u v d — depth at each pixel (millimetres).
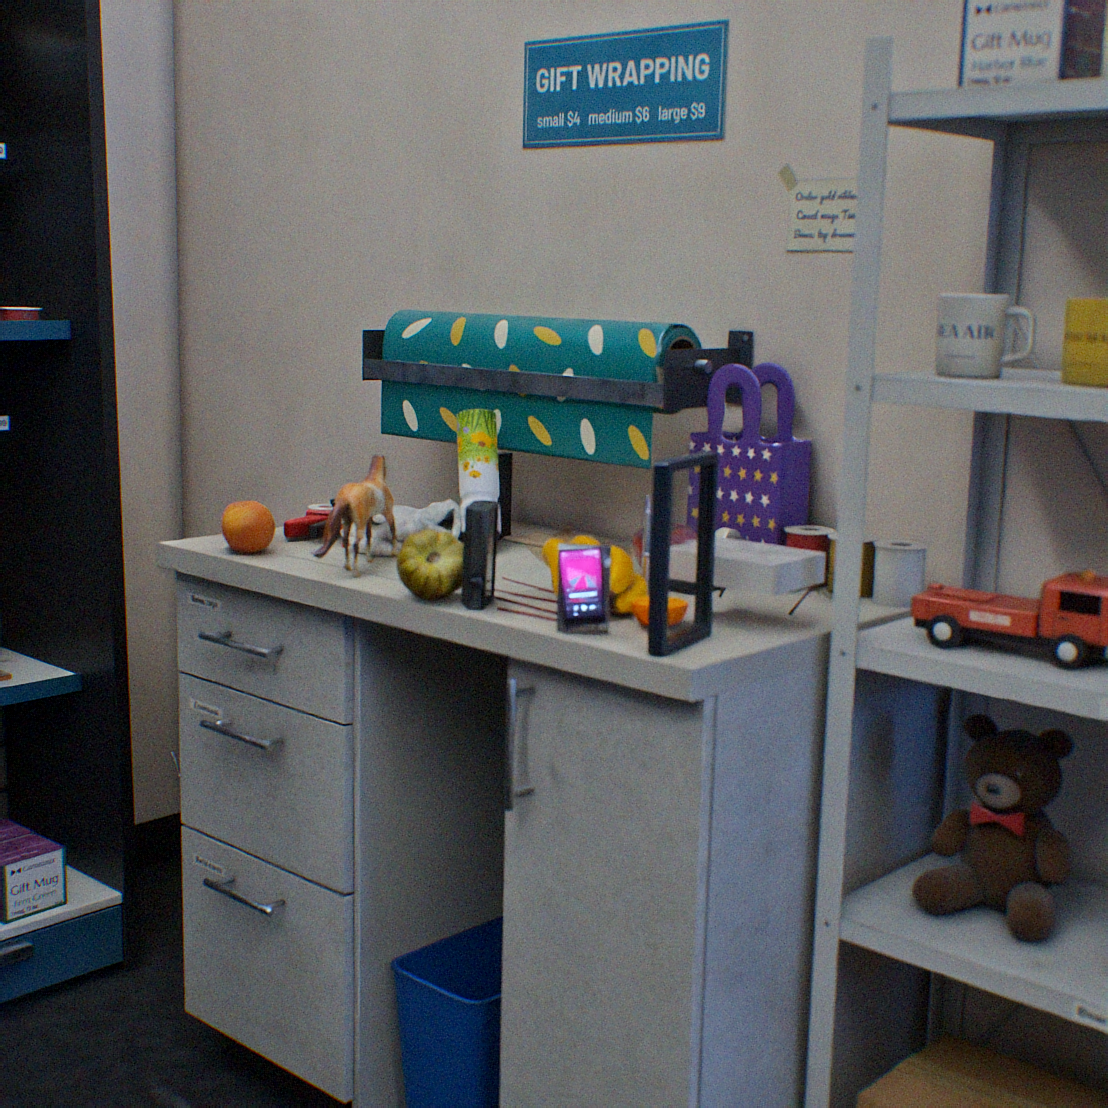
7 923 2799
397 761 2303
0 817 3212
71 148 2771
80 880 3004
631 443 2328
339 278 2999
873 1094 1983
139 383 3332
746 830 1867
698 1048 1861
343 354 3017
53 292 2868
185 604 2471
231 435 3297
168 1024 2777
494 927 2476
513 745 1941
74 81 2739
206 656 2448
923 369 2171
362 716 2239
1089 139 1967
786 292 2310
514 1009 2054
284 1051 2427
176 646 3494
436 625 2023
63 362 2873
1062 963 1829
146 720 3464
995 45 1760
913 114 1756
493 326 2520
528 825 1995
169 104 3291
